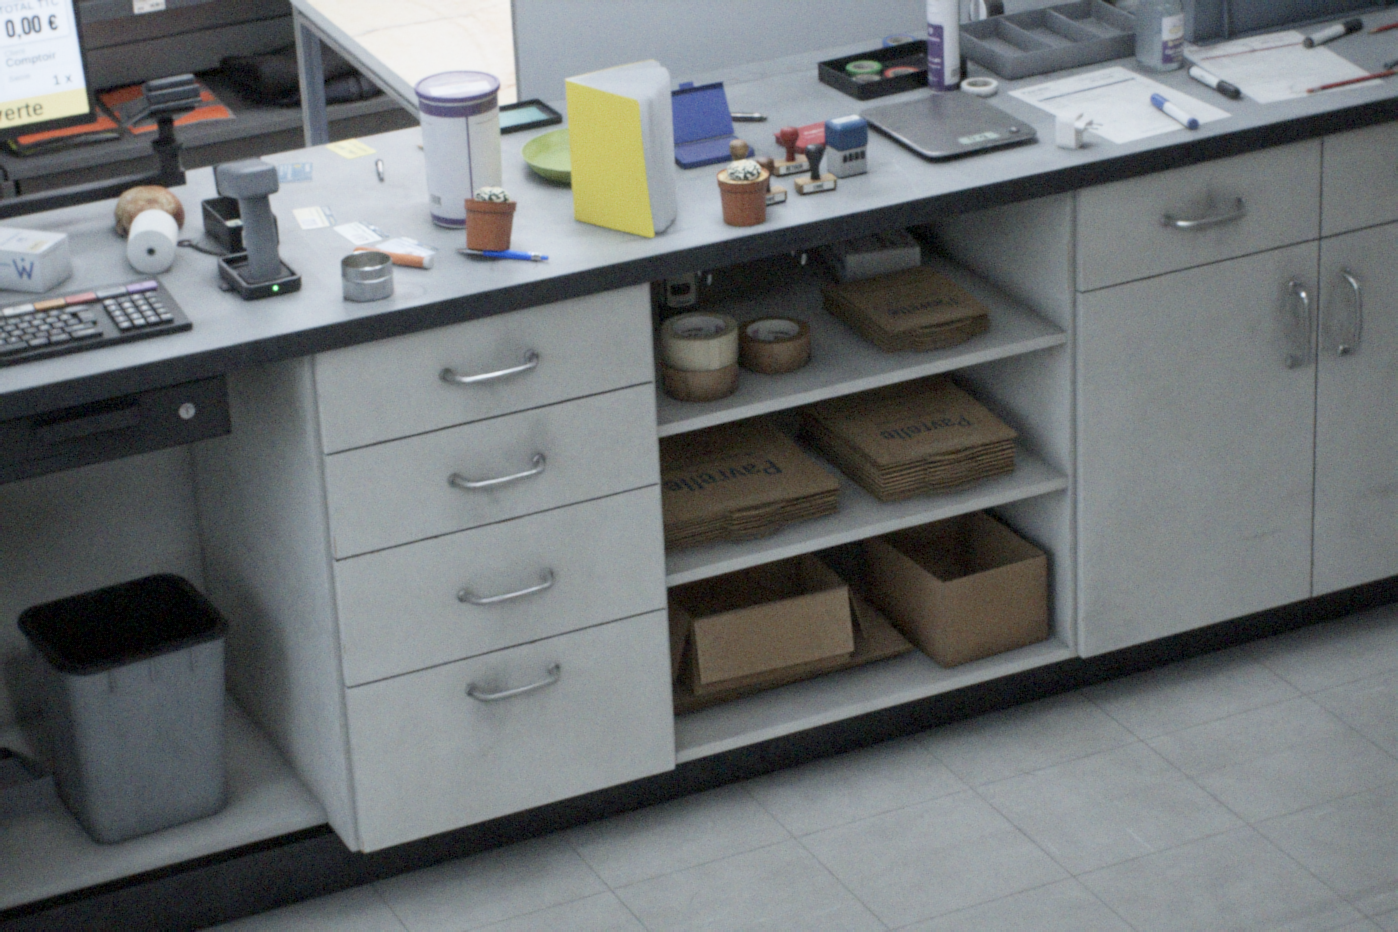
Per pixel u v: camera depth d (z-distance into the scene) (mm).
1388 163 5740
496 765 5417
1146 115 5647
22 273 5169
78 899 5475
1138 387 5683
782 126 5681
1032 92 5770
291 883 5418
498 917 5373
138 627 5512
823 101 5780
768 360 5509
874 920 5319
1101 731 5802
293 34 8661
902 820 5576
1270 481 5862
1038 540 5851
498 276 5156
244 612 5641
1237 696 5888
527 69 5968
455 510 5235
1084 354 5617
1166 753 5729
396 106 8400
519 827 5558
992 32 6010
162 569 5785
